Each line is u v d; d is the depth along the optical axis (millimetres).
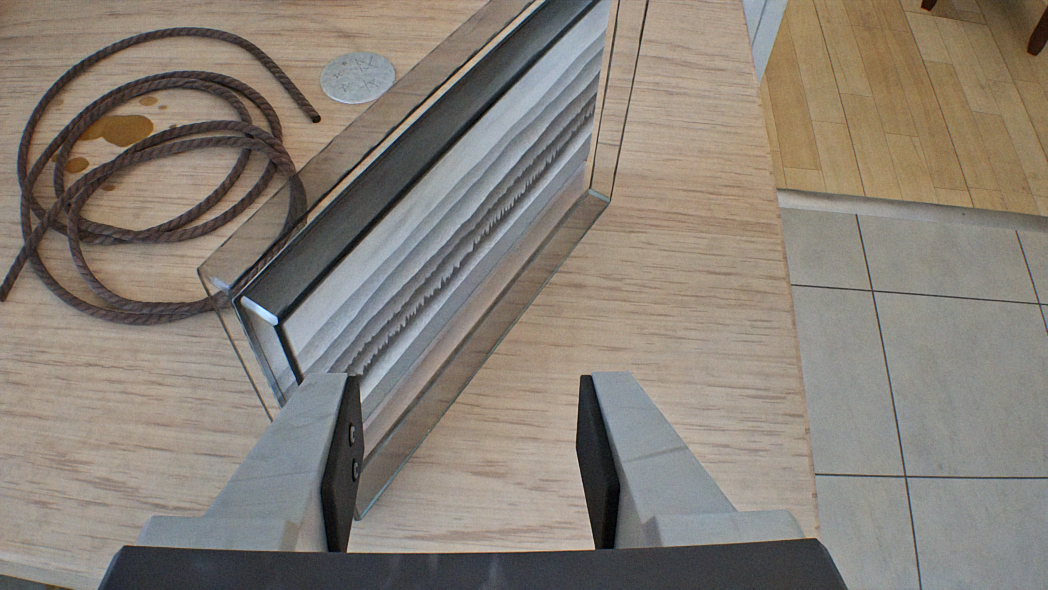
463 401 267
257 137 320
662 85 353
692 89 353
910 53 1539
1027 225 1303
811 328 1176
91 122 328
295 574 72
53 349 271
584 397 140
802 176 1338
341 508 121
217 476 249
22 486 242
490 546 241
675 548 77
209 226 298
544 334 282
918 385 1129
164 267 292
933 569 980
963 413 1106
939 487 1043
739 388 274
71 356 270
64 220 302
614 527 120
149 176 315
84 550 233
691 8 385
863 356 1153
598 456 125
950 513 1022
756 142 337
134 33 364
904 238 1276
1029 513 1022
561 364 276
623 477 115
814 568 74
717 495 108
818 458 1064
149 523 92
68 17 371
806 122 1410
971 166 1375
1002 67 1541
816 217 1291
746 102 350
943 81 1499
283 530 93
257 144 314
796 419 268
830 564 75
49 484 244
